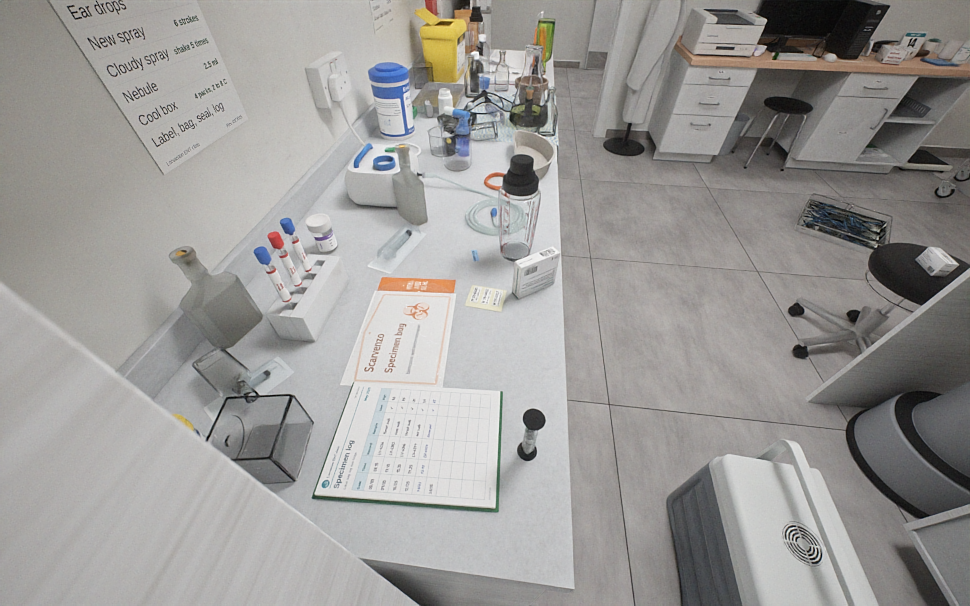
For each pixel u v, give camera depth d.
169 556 0.066
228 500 0.079
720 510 0.937
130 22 0.461
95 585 0.054
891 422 1.254
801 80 2.849
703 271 2.071
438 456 0.459
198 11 0.551
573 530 1.185
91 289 0.447
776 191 2.697
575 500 1.247
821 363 1.646
